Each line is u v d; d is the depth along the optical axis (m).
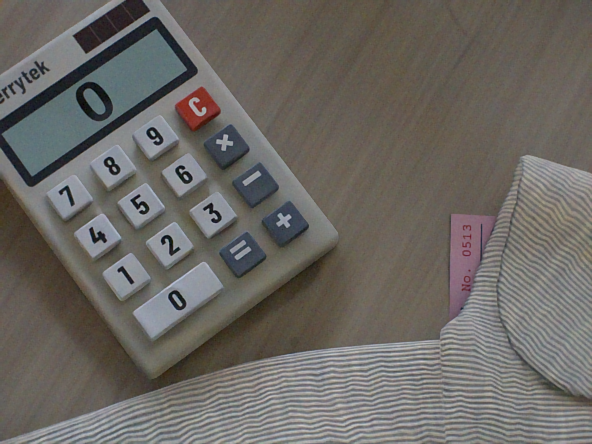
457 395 0.598
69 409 0.614
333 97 0.662
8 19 0.672
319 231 0.626
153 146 0.625
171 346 0.609
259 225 0.625
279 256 0.622
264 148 0.634
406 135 0.657
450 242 0.641
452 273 0.635
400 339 0.626
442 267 0.637
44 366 0.619
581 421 0.610
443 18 0.676
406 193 0.648
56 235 0.618
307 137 0.656
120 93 0.636
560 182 0.629
